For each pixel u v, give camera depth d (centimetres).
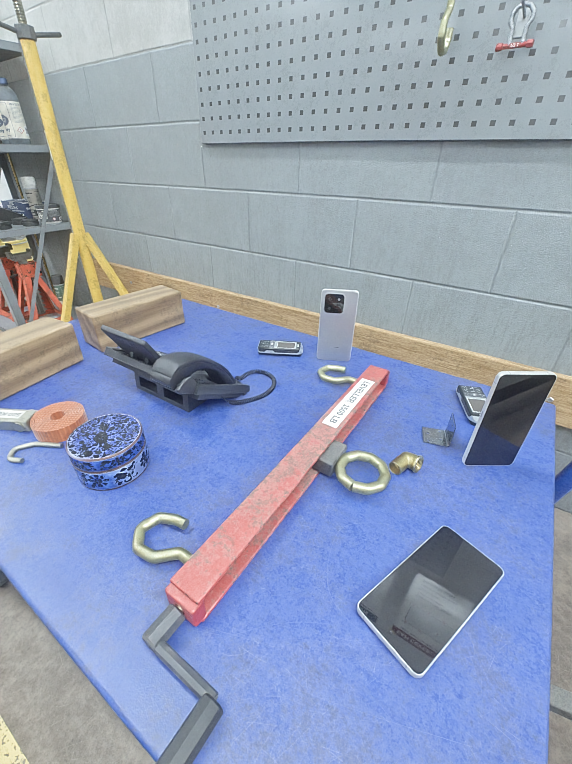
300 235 116.2
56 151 136.9
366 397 60.4
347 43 84.1
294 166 107.0
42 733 64.3
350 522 44.1
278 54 93.7
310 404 65.3
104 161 153.2
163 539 41.9
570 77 66.6
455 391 69.4
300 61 91.5
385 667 31.4
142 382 70.0
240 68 100.9
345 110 90.8
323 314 73.9
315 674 30.9
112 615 34.8
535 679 30.6
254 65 98.4
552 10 64.1
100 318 78.2
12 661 73.7
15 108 151.2
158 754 26.6
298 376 73.6
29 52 120.8
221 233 134.5
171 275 161.8
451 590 36.2
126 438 48.2
